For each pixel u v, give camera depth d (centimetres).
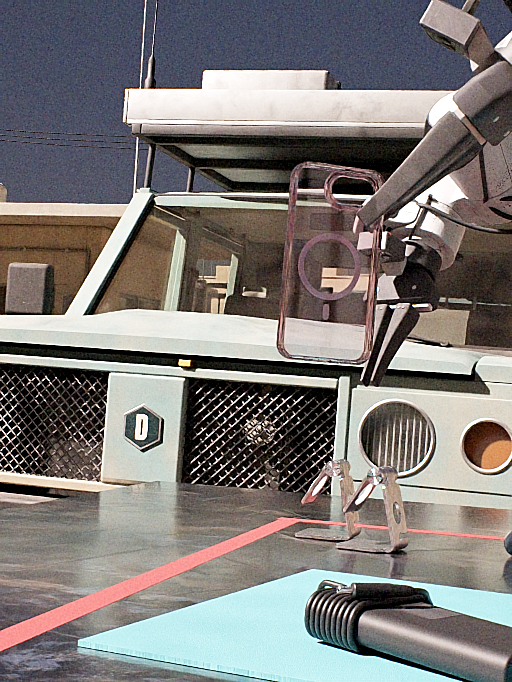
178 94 457.6
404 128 432.8
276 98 446.7
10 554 104.5
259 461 257.5
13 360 272.9
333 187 567.5
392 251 135.9
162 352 261.6
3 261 1157.1
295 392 255.7
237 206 453.0
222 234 559.5
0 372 321.8
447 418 245.6
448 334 391.7
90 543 114.2
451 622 69.9
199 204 457.2
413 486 247.1
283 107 445.8
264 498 169.8
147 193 463.1
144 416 262.7
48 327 272.3
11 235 1156.1
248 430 261.8
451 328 392.4
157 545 115.5
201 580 96.6
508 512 169.5
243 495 172.5
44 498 265.6
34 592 87.1
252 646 71.6
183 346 260.4
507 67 85.9
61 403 270.9
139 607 83.7
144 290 1245.1
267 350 255.1
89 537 118.4
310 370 256.7
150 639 71.9
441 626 68.6
